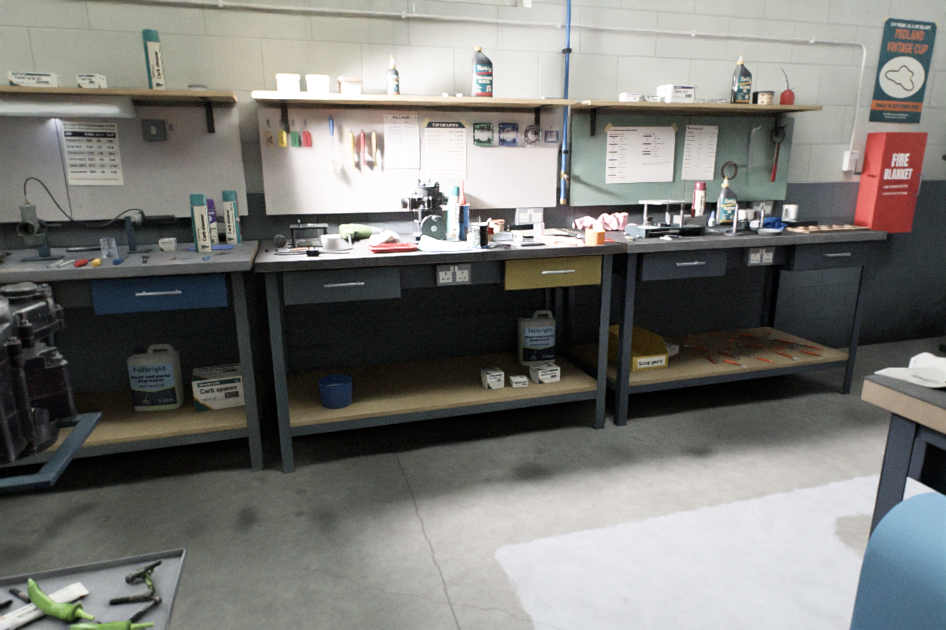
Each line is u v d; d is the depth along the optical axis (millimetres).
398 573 1899
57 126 2528
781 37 3414
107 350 2822
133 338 2842
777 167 3595
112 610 1052
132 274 2180
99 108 2437
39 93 2357
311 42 2755
